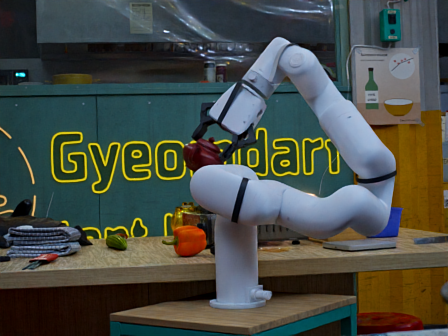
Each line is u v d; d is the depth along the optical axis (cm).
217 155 194.6
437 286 377.3
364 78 370.9
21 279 189.9
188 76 667.7
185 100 359.4
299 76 187.9
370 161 175.0
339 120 179.8
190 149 192.6
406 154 373.9
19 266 198.7
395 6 374.2
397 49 373.8
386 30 367.1
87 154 352.0
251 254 188.8
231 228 187.7
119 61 658.6
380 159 176.2
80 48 642.0
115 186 353.8
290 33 593.9
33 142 348.3
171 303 197.2
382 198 182.2
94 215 352.1
